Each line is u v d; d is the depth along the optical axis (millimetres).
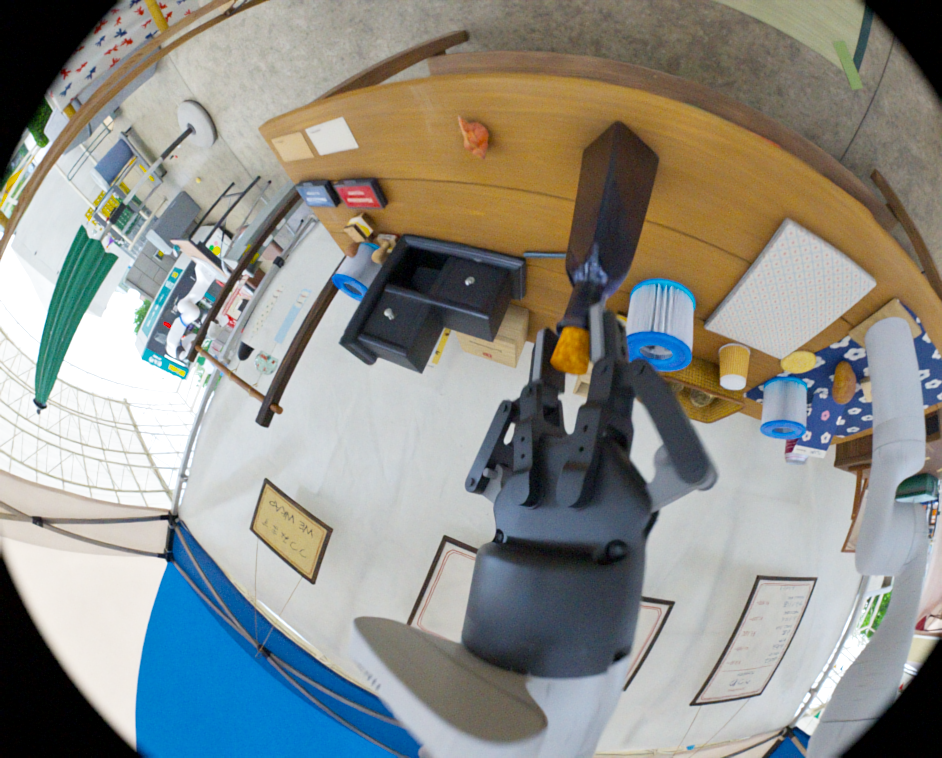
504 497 144
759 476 670
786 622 379
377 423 853
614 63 416
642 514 91
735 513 654
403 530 724
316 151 348
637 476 104
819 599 413
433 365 743
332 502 785
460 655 75
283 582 674
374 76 403
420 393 855
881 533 89
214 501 827
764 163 159
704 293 358
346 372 931
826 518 536
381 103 254
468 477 171
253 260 1112
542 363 170
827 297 215
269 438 874
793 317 279
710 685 363
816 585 421
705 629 508
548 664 65
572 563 84
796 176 145
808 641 325
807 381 375
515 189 341
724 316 360
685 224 278
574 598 77
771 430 422
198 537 729
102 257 620
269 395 623
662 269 360
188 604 552
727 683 347
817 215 159
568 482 111
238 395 958
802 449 414
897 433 114
